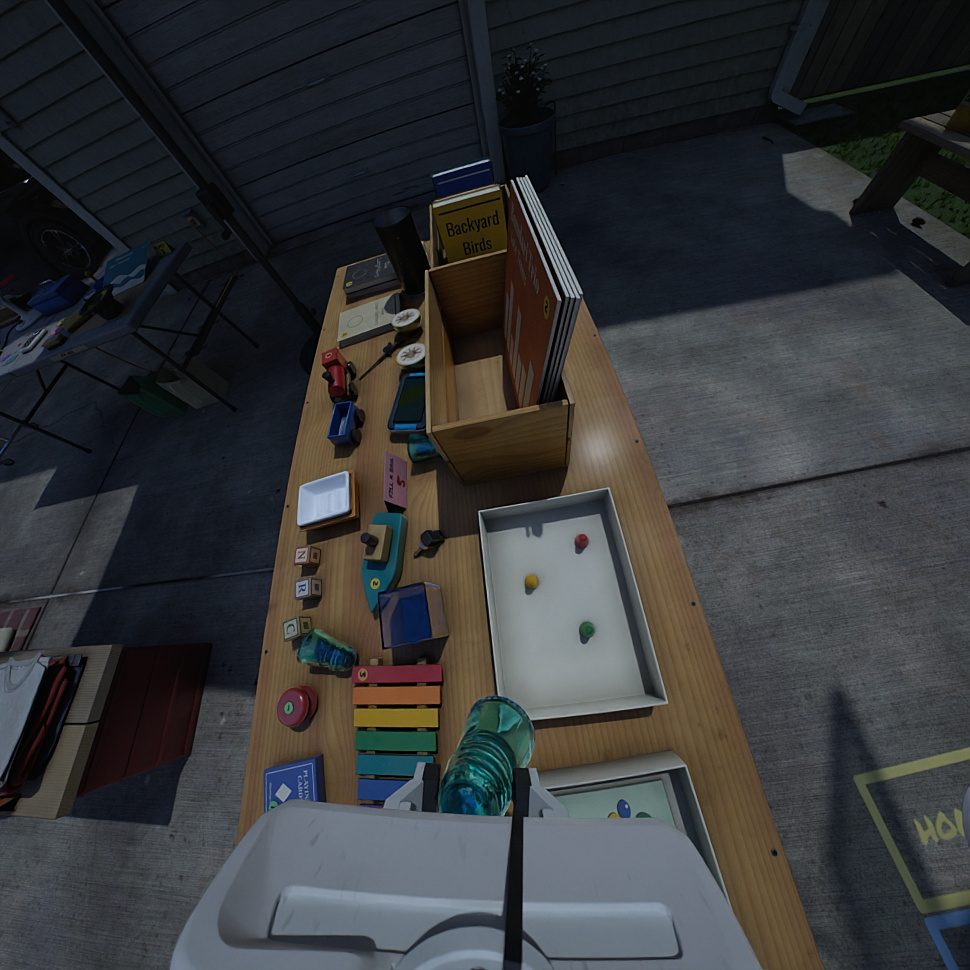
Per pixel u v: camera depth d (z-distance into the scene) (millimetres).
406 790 153
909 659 840
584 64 2049
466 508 568
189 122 2180
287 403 1893
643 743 374
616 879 106
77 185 2231
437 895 99
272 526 1513
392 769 394
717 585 1045
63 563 1700
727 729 362
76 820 1067
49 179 2143
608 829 127
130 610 1458
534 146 2154
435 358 523
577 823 130
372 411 715
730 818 325
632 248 1927
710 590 1043
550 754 388
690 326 1563
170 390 1901
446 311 679
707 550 1101
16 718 761
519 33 1893
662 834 125
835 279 1524
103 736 883
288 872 101
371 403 727
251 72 2013
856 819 722
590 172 2489
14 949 910
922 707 787
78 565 1667
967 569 899
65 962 874
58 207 3898
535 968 75
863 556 982
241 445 1816
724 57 2044
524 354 496
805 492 1112
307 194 2738
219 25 1806
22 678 820
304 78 2083
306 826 119
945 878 643
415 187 2816
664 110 2309
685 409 1364
